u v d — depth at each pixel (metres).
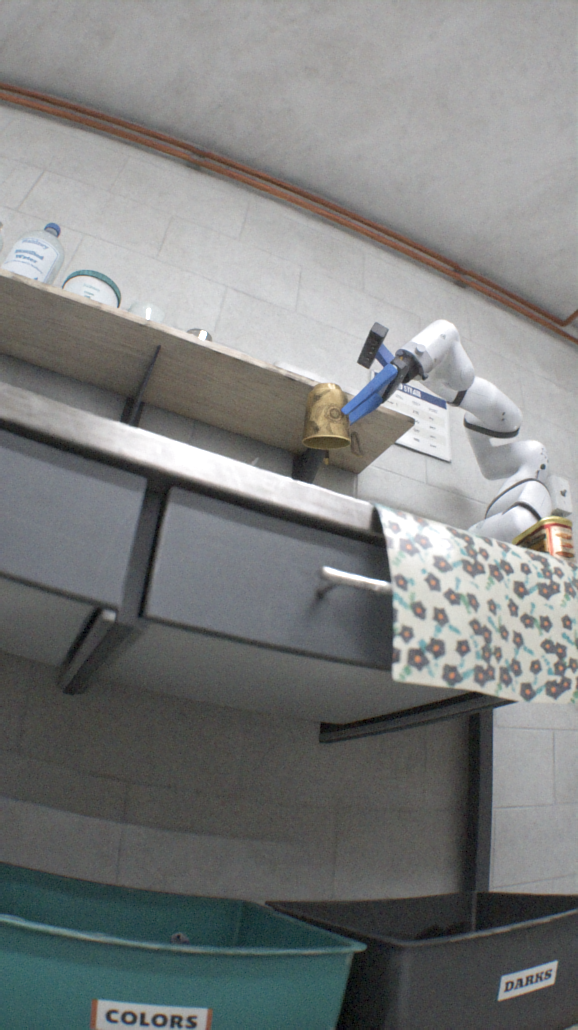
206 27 1.554
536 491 1.303
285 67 1.666
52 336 1.174
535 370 2.130
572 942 0.598
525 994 0.533
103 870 0.824
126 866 0.846
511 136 1.794
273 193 1.899
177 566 0.525
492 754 1.213
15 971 0.357
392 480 1.559
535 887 1.132
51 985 0.364
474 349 2.010
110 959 0.403
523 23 1.462
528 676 0.595
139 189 1.675
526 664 0.602
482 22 1.481
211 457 0.582
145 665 0.716
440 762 1.218
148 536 0.556
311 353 1.651
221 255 1.685
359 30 1.548
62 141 1.636
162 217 1.657
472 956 0.538
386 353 1.238
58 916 0.636
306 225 1.934
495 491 1.717
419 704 0.793
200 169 1.846
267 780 1.046
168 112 1.806
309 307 1.739
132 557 0.538
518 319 2.252
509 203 2.013
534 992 0.539
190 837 0.925
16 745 0.876
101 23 1.525
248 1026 0.411
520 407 1.973
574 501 1.871
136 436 0.555
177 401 1.325
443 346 1.247
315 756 1.112
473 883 1.033
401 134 1.838
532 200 1.990
